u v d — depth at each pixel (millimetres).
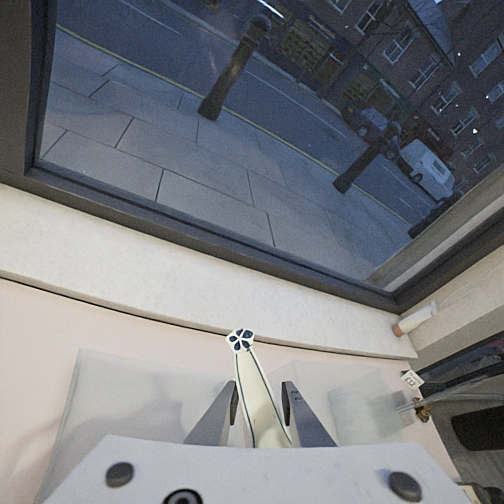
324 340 551
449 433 1484
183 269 475
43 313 317
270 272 591
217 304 466
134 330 378
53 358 292
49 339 303
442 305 712
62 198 408
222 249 528
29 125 325
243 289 523
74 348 314
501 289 590
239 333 154
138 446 63
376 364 629
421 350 734
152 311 391
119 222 457
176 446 64
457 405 1753
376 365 626
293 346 523
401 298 782
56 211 400
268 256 585
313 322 570
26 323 297
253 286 543
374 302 737
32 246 342
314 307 605
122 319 379
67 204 417
